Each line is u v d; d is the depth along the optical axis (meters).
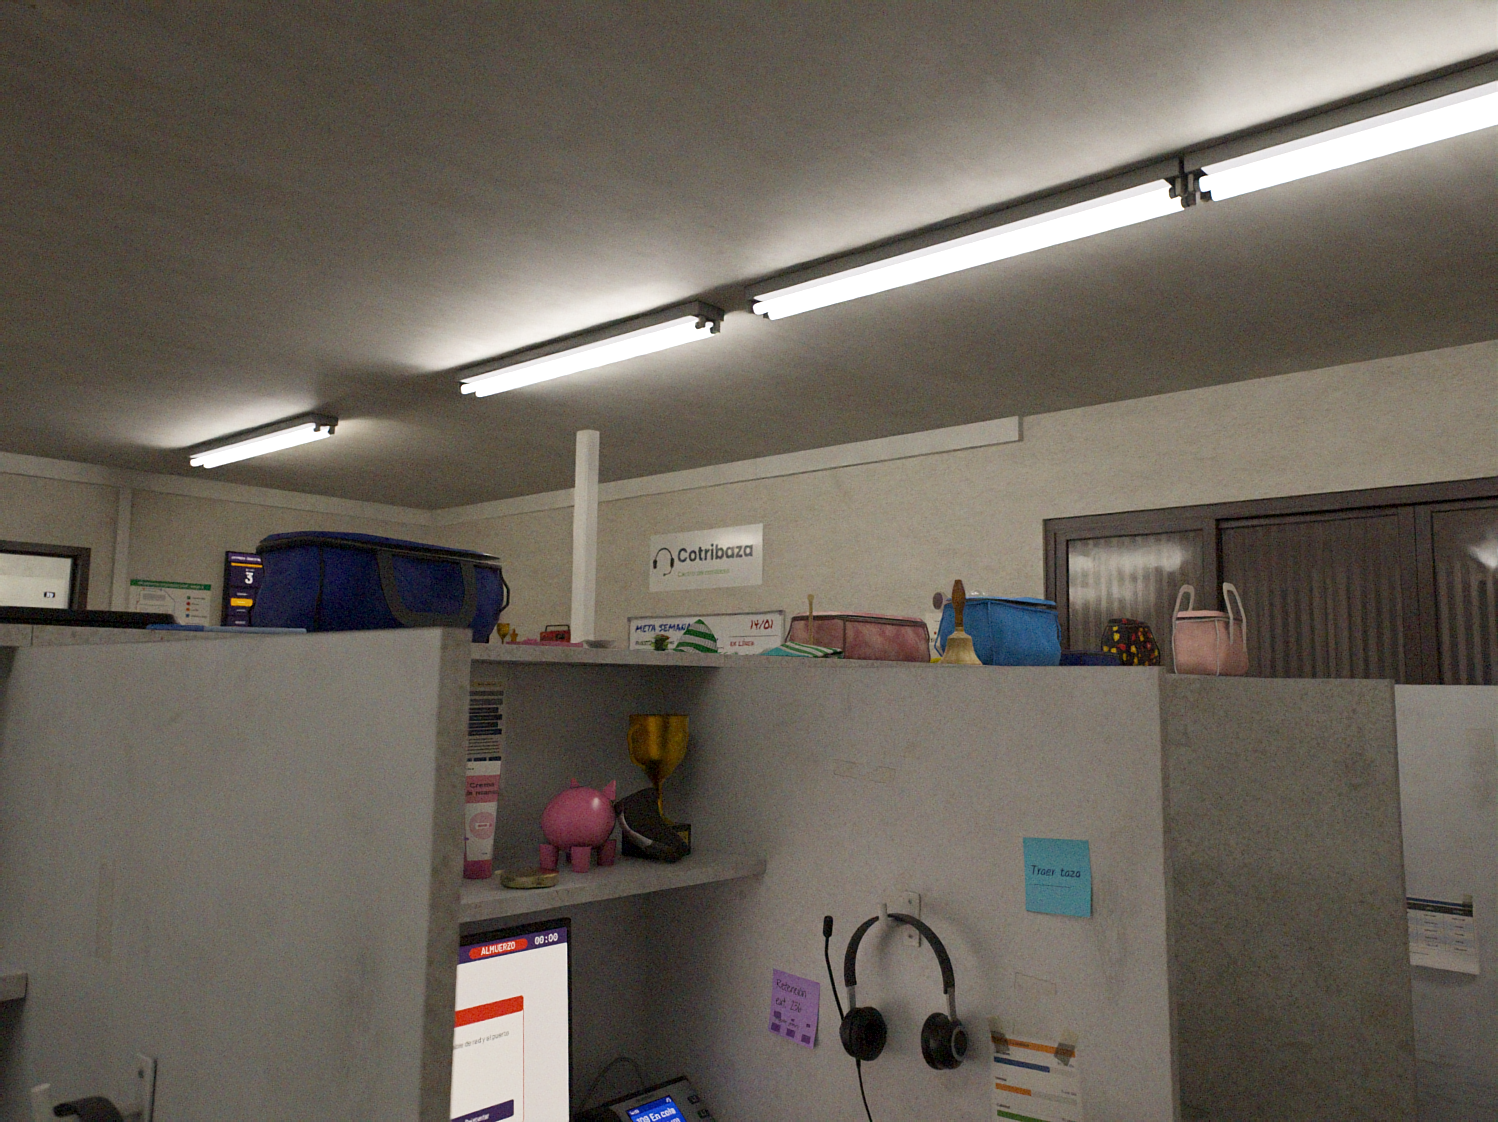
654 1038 1.624
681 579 6.088
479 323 3.675
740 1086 1.514
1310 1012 1.847
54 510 6.061
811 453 5.523
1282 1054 1.869
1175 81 2.178
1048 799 1.262
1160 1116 1.155
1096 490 4.583
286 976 0.645
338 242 3.021
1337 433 4.016
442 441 5.470
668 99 2.261
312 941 0.631
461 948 1.290
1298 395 4.112
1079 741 1.244
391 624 1.307
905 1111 1.347
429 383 4.417
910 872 1.370
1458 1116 2.424
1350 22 1.990
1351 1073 1.803
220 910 0.704
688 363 4.092
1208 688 1.994
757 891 1.524
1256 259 3.059
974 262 2.883
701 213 2.798
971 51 2.081
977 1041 1.294
